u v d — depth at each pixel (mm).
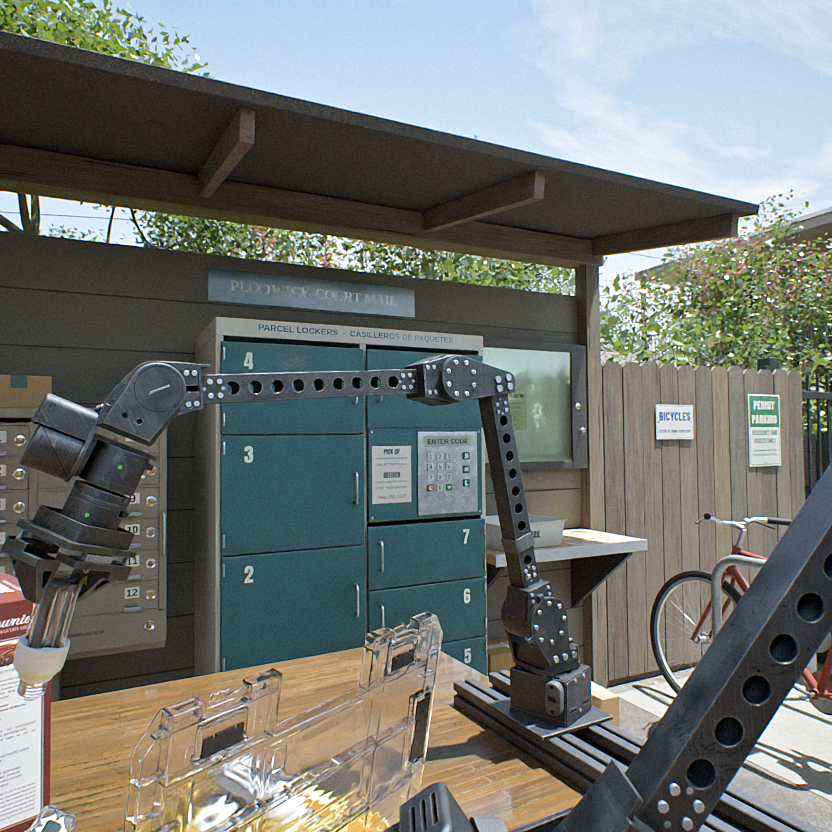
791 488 4234
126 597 1942
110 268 2374
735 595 3075
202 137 1993
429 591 2320
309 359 2152
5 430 1820
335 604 2162
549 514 3219
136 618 1953
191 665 2451
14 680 772
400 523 2835
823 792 2444
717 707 347
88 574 682
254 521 2055
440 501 2351
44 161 2212
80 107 1787
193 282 2502
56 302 2293
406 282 2911
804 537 366
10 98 1747
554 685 945
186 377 699
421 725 708
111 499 659
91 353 2337
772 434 4158
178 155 2211
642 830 330
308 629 2119
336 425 2185
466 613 2387
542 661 974
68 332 2306
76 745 1002
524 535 975
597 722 968
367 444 2249
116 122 1898
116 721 1087
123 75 1545
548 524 2728
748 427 4065
